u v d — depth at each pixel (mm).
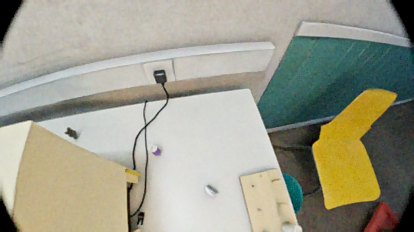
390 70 721
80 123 495
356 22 414
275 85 678
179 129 495
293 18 394
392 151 1213
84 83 415
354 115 661
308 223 955
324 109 1082
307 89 762
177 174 427
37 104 430
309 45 486
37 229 107
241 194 404
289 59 538
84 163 211
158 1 306
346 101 1031
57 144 164
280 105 873
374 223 830
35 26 260
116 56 407
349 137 776
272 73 611
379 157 1186
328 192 640
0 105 372
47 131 151
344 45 501
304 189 1074
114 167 301
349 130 749
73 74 378
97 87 443
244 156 456
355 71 677
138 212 374
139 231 344
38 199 120
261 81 648
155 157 449
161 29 369
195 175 427
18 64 319
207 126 502
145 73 441
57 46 325
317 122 1337
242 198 399
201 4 331
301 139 1276
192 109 532
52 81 372
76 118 504
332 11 377
